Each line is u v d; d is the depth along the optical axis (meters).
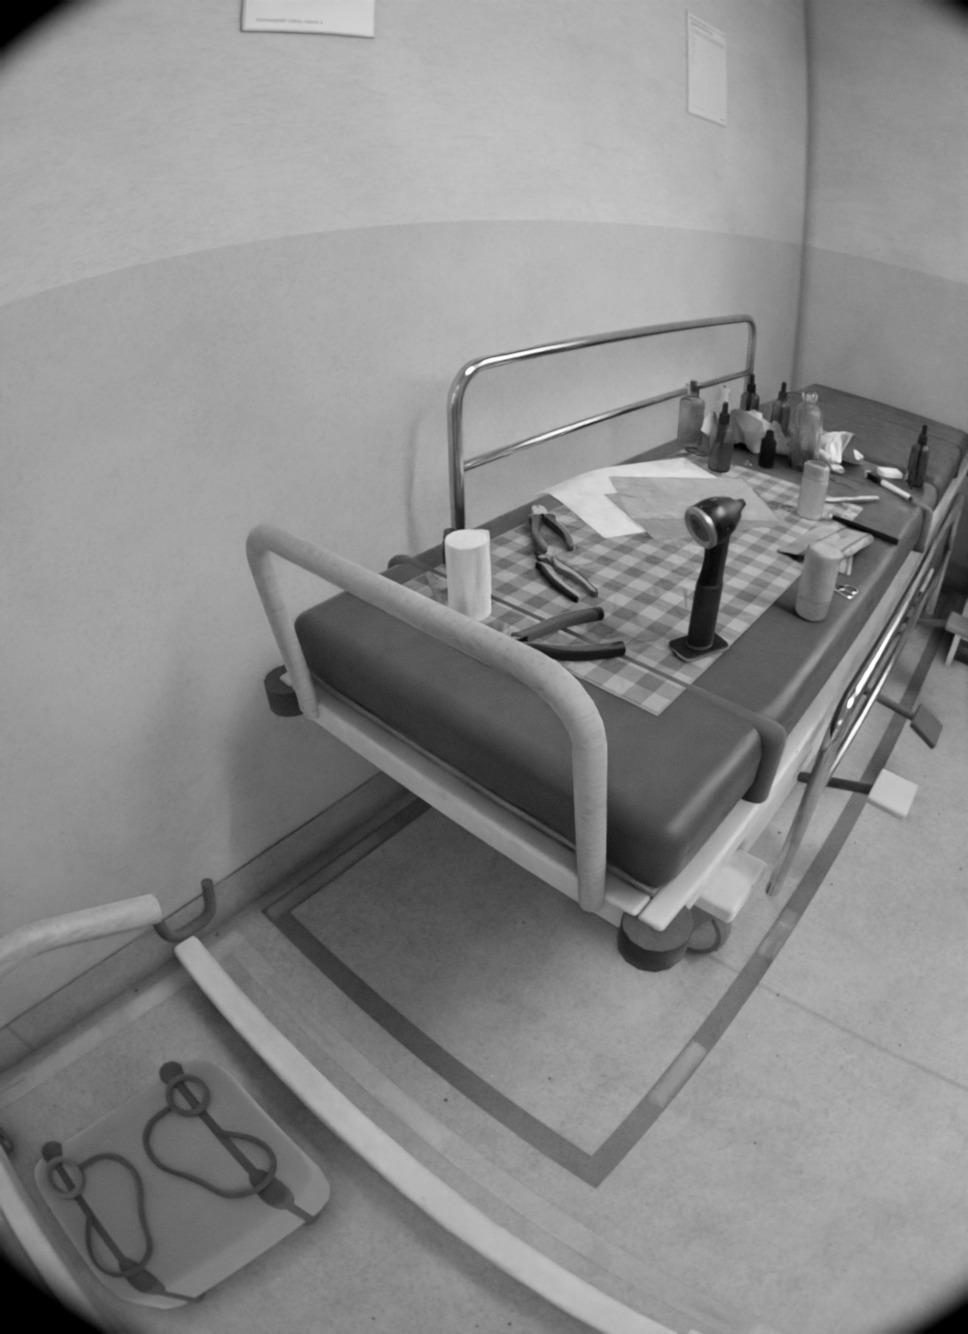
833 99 1.639
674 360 1.653
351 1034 1.021
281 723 1.143
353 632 0.858
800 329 2.206
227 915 1.187
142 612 0.866
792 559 1.022
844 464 1.409
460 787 0.780
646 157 1.253
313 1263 0.680
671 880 0.644
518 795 0.715
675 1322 0.603
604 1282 0.671
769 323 2.013
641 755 0.683
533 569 0.983
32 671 0.757
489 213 1.031
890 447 1.554
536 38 0.896
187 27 0.516
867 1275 0.608
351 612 0.895
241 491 0.921
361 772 1.349
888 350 2.022
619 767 0.670
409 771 0.806
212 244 0.720
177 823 1.035
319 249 0.841
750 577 0.973
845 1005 1.030
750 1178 0.792
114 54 0.474
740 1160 0.821
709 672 0.792
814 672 0.809
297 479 0.987
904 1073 0.898
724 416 1.256
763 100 1.499
